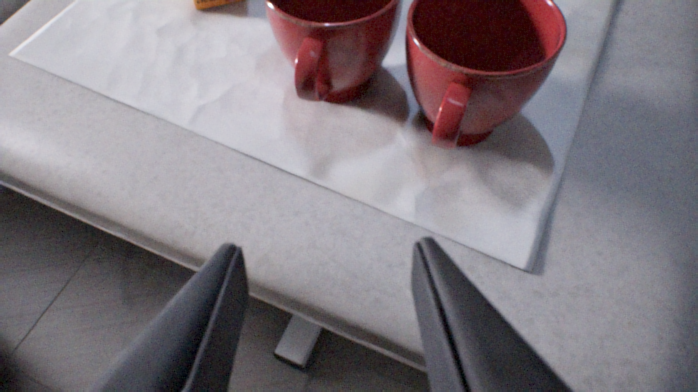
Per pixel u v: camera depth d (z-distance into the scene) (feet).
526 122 1.219
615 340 0.923
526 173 1.135
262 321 3.300
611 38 1.388
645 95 1.263
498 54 1.169
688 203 1.087
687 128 1.201
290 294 1.059
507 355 0.227
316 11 1.272
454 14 1.130
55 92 1.343
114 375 0.222
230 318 0.295
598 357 0.909
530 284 0.994
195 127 1.247
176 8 1.519
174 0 1.541
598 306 0.962
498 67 1.181
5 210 3.856
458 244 1.045
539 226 1.058
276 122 1.247
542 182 1.120
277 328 3.270
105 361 3.183
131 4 1.538
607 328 0.937
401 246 1.045
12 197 3.922
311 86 0.995
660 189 1.101
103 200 1.178
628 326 0.937
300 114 1.259
